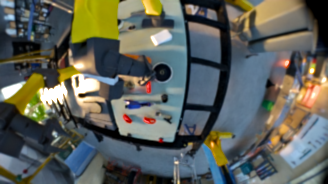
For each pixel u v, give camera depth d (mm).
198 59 345
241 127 817
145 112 544
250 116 626
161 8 114
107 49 71
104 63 74
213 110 469
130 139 765
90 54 57
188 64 384
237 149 1129
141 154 1945
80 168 1754
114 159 2955
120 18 243
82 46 60
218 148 803
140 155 1994
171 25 227
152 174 3035
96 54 60
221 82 386
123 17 238
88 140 2764
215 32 373
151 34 290
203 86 809
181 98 435
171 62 351
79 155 2251
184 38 260
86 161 2202
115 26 57
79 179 1415
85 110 732
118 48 90
